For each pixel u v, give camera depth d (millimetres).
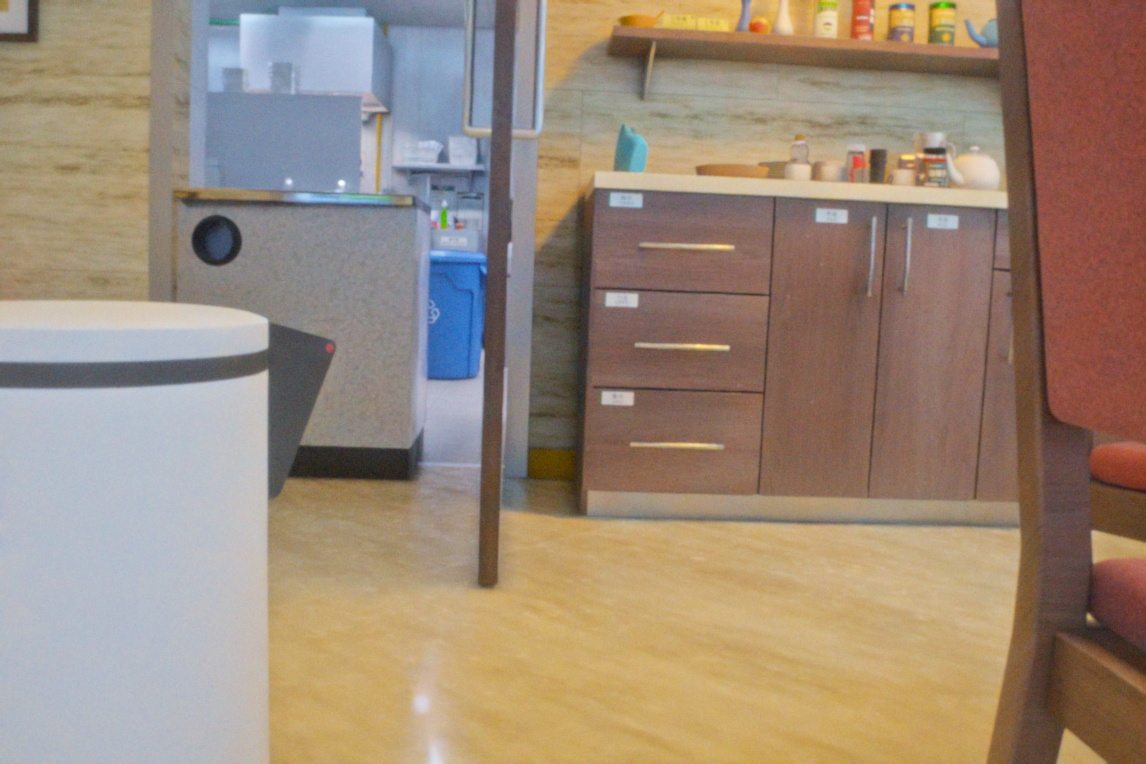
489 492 1966
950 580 2155
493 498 1968
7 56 2914
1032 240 638
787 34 2808
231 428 780
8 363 671
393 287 2905
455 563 2157
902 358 2555
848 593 2044
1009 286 2544
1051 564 662
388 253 2894
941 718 1454
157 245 2986
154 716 739
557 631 1770
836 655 1697
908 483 2591
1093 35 539
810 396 2558
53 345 676
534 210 3011
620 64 2975
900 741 1376
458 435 3822
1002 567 2267
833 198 2490
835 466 2580
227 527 783
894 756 1331
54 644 697
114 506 706
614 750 1327
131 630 721
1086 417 595
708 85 2990
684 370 2541
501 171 1902
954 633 1820
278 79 5791
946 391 2568
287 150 5759
